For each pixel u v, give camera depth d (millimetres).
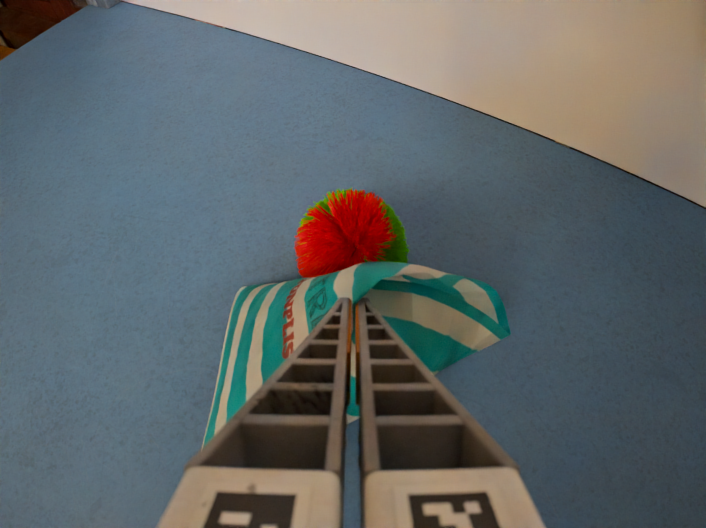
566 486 237
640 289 305
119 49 515
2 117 453
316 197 362
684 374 268
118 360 288
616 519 224
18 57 531
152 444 257
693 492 228
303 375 104
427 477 60
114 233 349
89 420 265
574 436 252
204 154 396
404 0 369
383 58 434
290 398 90
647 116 322
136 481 245
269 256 331
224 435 70
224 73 468
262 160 389
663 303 298
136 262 332
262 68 470
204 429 262
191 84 460
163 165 391
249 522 51
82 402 272
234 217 353
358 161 384
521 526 51
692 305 296
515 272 317
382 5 385
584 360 278
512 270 318
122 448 256
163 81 467
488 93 396
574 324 293
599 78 323
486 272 318
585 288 308
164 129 419
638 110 323
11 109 461
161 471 248
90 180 385
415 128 406
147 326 302
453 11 352
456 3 344
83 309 311
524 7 315
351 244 256
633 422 254
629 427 253
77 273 328
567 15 301
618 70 309
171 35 525
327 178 374
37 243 347
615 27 286
